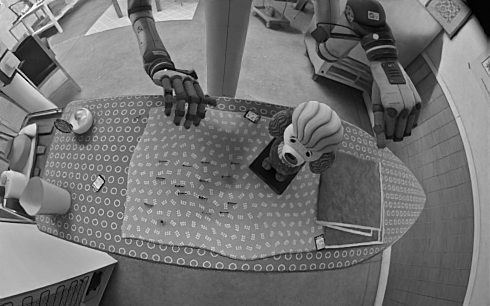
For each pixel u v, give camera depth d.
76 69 1.585
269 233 0.328
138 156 0.363
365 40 0.154
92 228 0.333
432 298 0.432
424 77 0.587
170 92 0.277
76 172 0.359
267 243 0.324
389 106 0.161
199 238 0.328
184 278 1.135
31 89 0.525
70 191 0.350
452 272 0.338
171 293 1.111
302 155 0.220
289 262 0.316
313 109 0.178
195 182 0.350
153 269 1.148
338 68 1.160
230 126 0.375
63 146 0.375
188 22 1.702
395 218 0.326
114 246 0.325
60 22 2.049
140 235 0.330
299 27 1.719
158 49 0.362
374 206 0.327
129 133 0.376
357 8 0.127
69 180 0.355
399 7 0.333
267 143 0.367
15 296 0.314
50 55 0.945
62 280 0.587
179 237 0.329
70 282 0.709
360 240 0.316
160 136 0.372
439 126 0.558
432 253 0.574
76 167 0.362
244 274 1.137
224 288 1.118
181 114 0.292
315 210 0.336
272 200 0.341
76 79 1.542
